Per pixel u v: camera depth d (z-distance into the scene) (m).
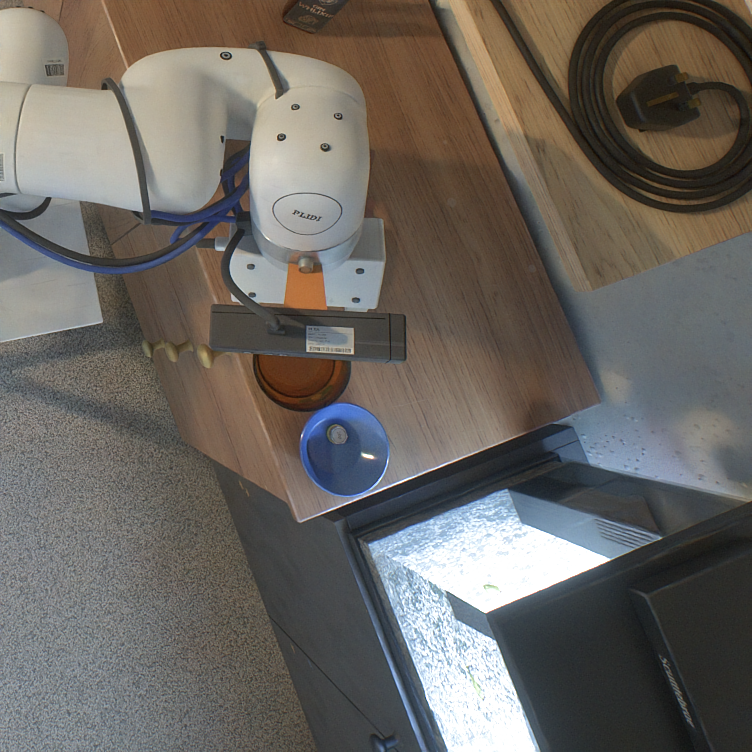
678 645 0.724
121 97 0.548
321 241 0.550
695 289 0.873
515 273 1.062
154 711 1.695
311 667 1.468
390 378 1.031
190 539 1.754
